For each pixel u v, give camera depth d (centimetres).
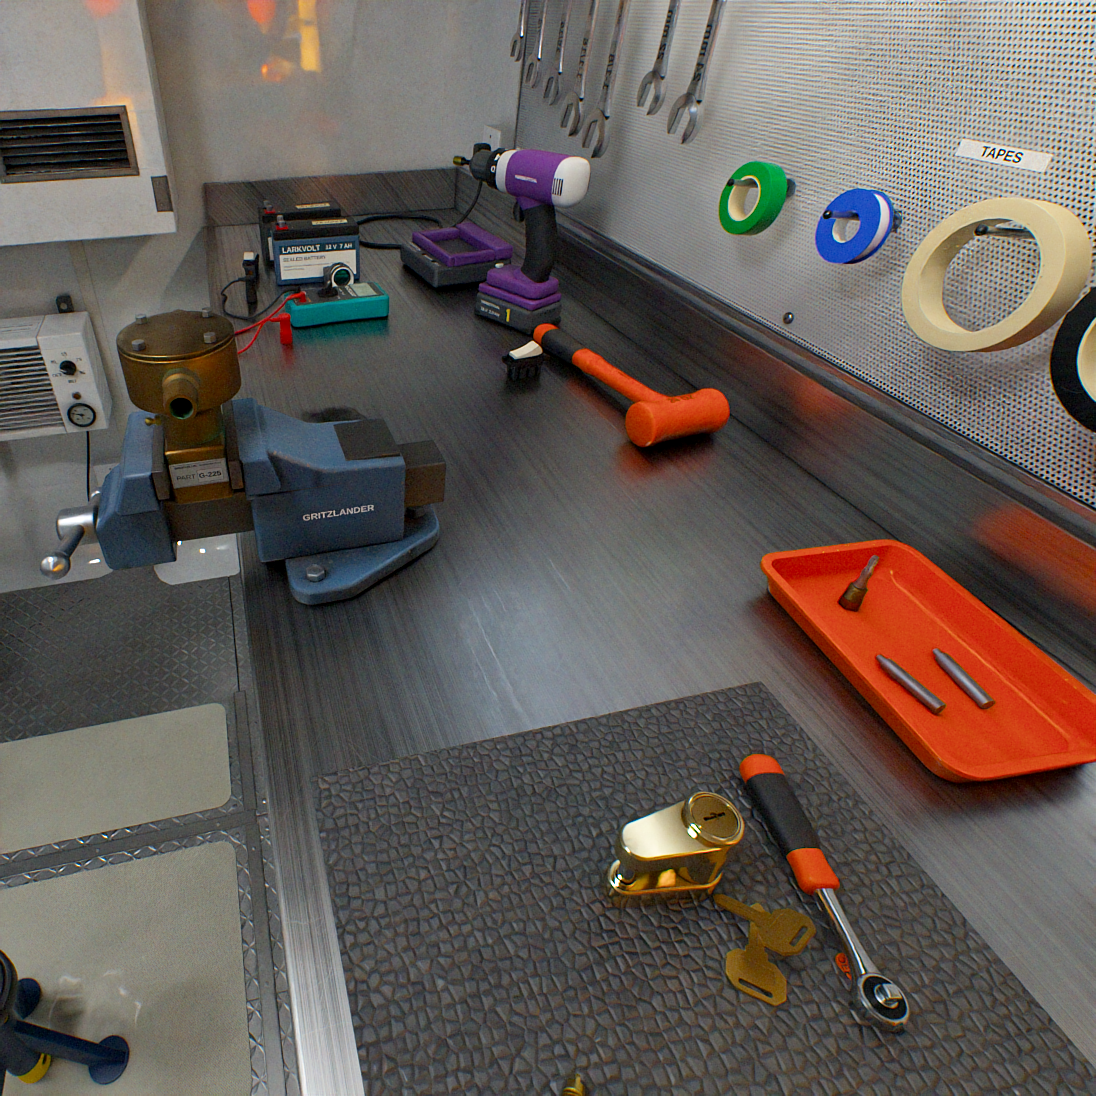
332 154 152.7
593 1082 32.1
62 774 144.1
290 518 57.3
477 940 36.9
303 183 153.2
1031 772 41.7
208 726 153.0
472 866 40.1
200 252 158.7
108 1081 102.6
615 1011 34.3
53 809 137.9
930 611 55.4
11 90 110.2
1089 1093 31.4
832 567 58.5
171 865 128.5
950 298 55.6
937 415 58.0
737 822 35.7
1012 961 36.0
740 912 36.8
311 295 107.9
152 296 162.1
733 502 68.4
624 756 45.7
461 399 86.8
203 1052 105.6
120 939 118.6
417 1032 33.7
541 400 86.2
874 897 38.3
